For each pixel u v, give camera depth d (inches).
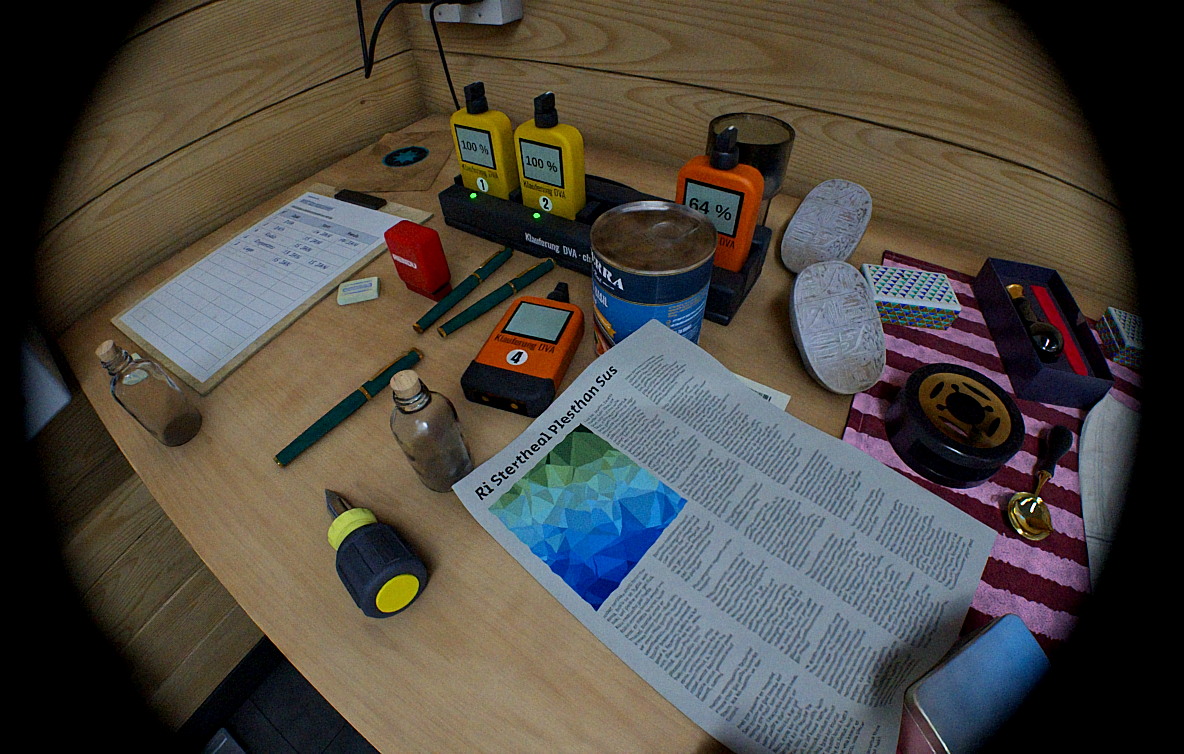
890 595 10.43
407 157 27.43
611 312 13.66
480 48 26.76
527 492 12.89
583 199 19.19
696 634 10.36
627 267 12.14
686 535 11.91
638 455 13.51
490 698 9.66
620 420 14.34
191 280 20.20
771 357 15.83
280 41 22.72
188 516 12.63
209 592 31.44
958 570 10.64
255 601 11.06
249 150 23.85
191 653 31.39
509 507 12.63
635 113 24.41
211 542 12.11
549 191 18.91
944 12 14.68
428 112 32.49
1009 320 14.82
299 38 23.47
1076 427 13.04
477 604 11.02
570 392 14.84
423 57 29.43
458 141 19.83
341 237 21.69
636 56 22.37
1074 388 12.98
